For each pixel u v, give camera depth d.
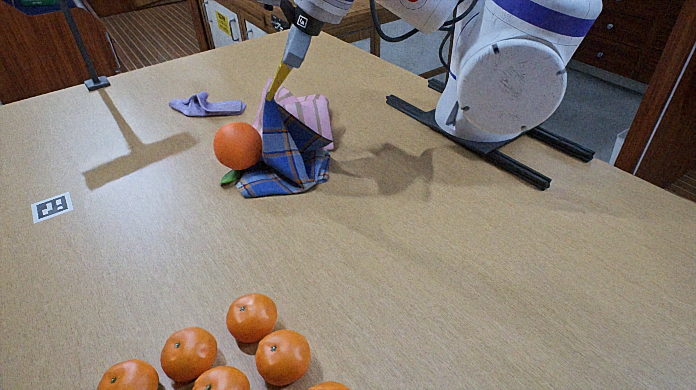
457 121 0.921
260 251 0.733
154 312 0.645
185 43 4.123
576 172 0.868
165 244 0.754
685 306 0.619
